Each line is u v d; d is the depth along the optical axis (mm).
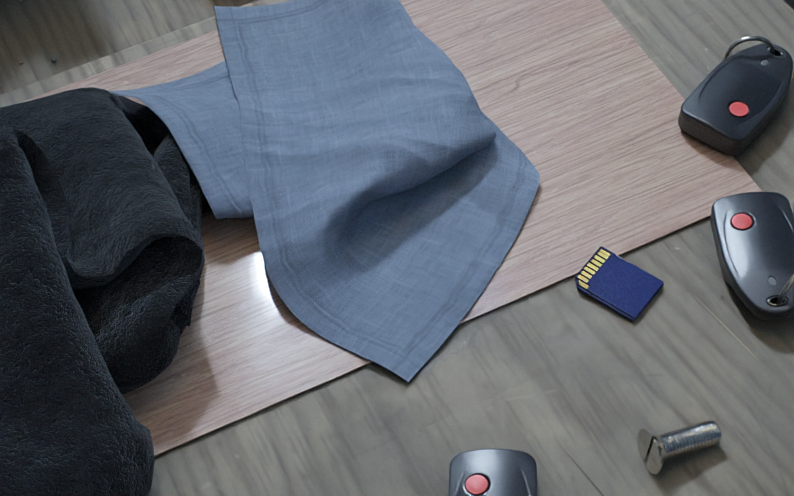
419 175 711
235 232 721
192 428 658
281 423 660
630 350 673
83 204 681
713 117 728
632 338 676
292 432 657
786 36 781
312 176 711
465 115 725
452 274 698
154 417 663
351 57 776
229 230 722
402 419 658
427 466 643
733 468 635
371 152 710
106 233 666
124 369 650
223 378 673
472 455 630
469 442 649
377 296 693
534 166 728
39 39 880
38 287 634
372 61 761
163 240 672
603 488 633
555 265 700
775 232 688
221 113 730
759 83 741
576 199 722
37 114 718
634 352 672
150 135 754
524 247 707
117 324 652
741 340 673
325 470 645
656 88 761
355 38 783
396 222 718
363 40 780
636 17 794
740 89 738
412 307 689
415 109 727
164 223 652
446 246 708
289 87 766
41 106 724
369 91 744
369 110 734
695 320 680
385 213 721
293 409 664
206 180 707
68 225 676
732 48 752
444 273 699
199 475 647
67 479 607
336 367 673
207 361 678
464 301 689
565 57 777
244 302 697
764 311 665
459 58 781
